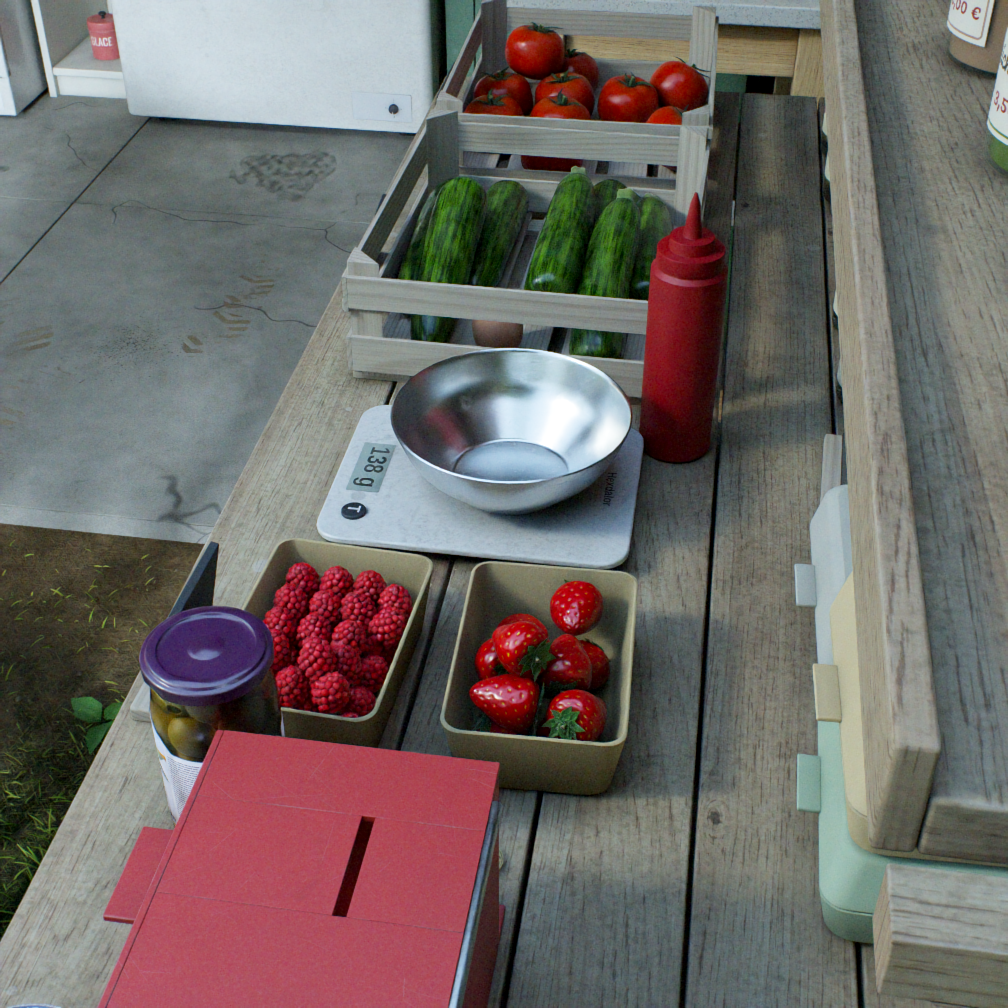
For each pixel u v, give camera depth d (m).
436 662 0.910
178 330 2.865
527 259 1.346
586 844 0.794
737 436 1.112
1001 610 0.410
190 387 2.696
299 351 2.800
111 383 2.707
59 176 3.445
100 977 0.726
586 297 1.088
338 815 0.637
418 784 0.652
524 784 0.816
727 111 1.633
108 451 2.530
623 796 0.822
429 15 3.382
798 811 0.813
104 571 2.285
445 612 0.948
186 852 0.621
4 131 3.661
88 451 2.529
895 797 0.355
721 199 1.449
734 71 1.983
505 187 1.346
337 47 3.445
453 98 1.374
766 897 0.766
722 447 1.101
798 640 0.927
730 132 1.585
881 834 0.364
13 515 2.392
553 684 0.830
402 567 0.915
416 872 0.613
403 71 3.456
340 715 0.835
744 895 0.767
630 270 1.192
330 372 1.186
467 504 1.013
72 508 2.397
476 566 0.901
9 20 3.619
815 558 0.926
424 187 1.369
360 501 1.016
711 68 1.545
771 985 0.723
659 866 0.782
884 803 0.357
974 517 0.444
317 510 1.037
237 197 3.353
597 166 1.513
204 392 2.683
